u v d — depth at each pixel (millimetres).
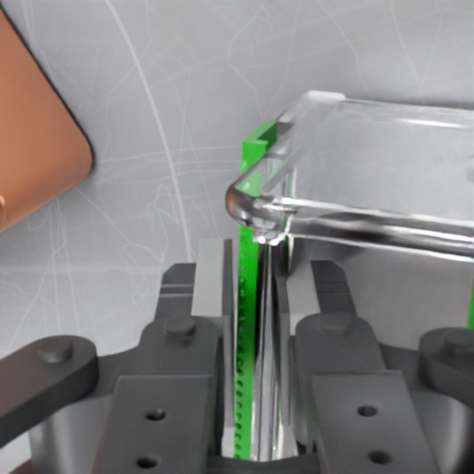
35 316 232
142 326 222
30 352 126
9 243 226
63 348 124
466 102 175
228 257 160
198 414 101
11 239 225
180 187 204
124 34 194
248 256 153
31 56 204
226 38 187
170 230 209
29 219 221
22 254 226
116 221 213
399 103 180
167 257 212
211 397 111
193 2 186
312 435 107
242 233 151
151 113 199
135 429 98
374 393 104
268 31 183
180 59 192
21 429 113
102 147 206
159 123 199
